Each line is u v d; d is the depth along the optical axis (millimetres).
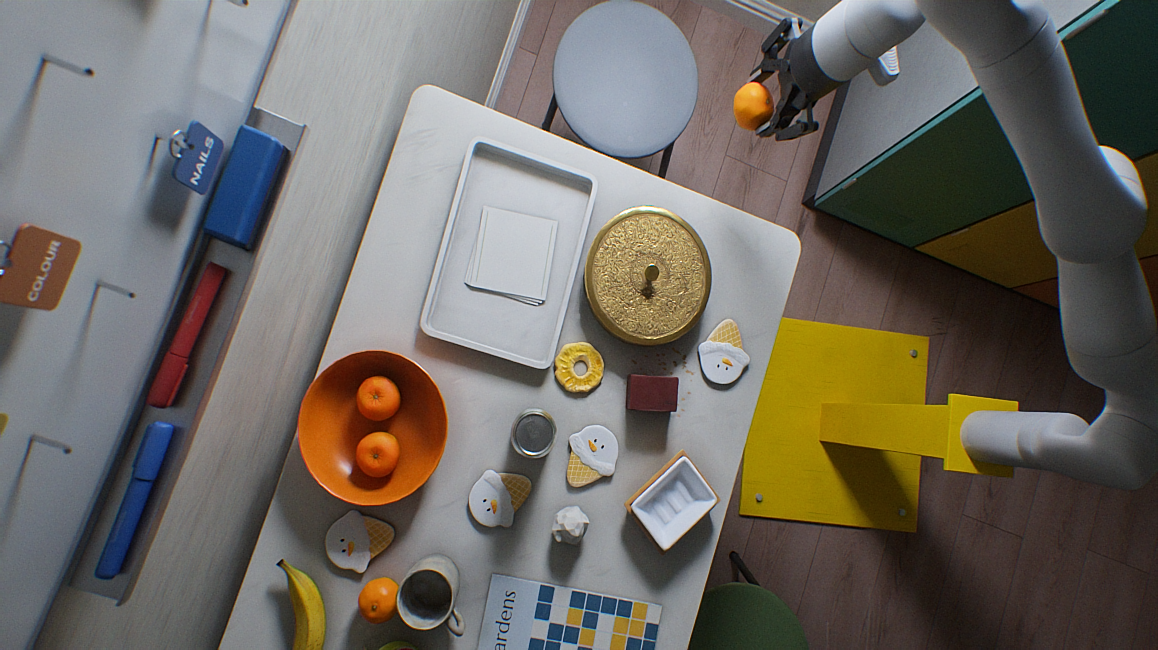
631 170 1050
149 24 467
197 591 901
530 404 1014
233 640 948
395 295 997
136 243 525
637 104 1352
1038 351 1932
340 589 968
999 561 1888
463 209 1012
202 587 912
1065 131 658
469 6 1252
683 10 1849
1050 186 692
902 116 1385
